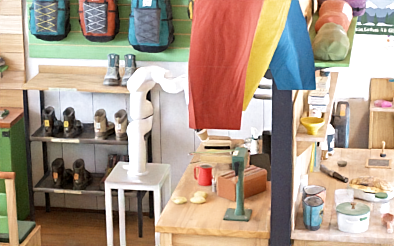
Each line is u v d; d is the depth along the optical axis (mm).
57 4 7563
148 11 7415
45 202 8180
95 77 7765
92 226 7928
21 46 7882
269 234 5523
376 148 7647
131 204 8113
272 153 5375
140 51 7613
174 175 7986
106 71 7819
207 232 5579
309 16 6244
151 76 6128
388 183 5928
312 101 5781
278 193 5430
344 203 5593
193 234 5598
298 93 5477
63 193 7733
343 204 5580
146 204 8092
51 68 7886
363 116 7612
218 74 473
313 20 6232
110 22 7533
